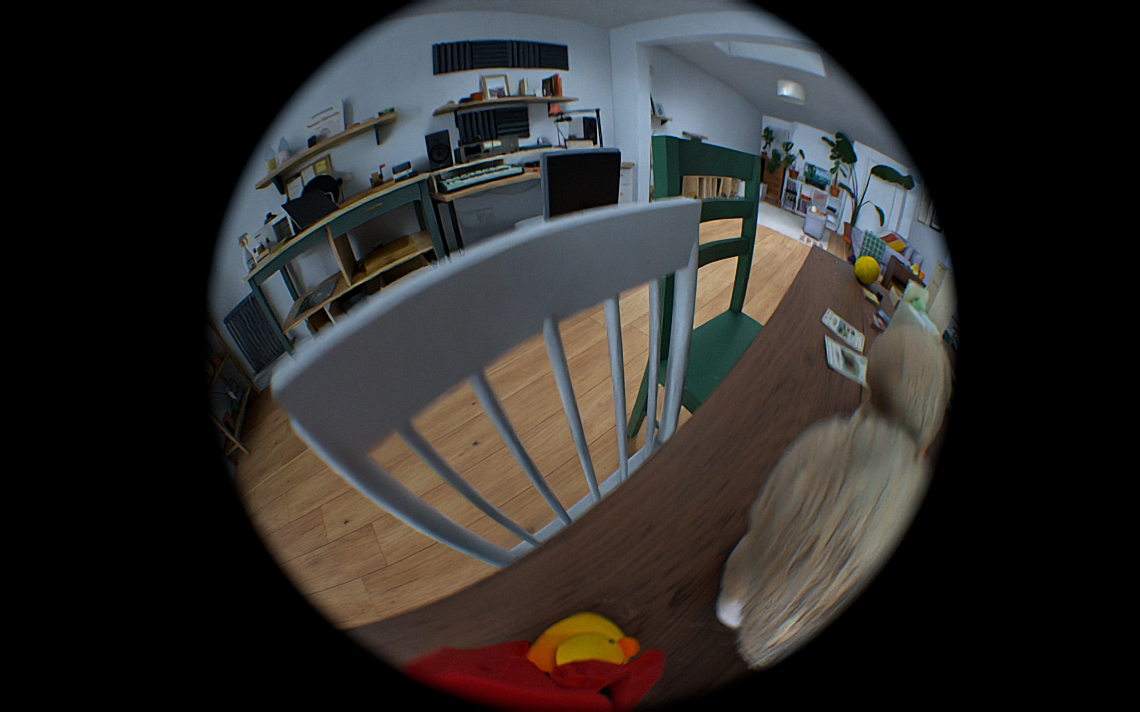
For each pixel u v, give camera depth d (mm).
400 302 116
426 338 137
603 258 206
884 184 2034
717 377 597
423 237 1531
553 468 897
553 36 1254
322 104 609
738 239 620
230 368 759
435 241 1346
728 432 197
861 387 203
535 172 1502
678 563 126
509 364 1290
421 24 628
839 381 216
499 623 96
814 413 194
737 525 138
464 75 1172
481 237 2114
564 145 1845
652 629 91
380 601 412
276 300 1049
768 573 54
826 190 3477
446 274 130
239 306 725
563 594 116
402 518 153
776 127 3868
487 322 166
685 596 106
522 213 2240
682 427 206
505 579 122
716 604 96
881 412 123
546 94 1540
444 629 84
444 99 1224
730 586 94
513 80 1416
